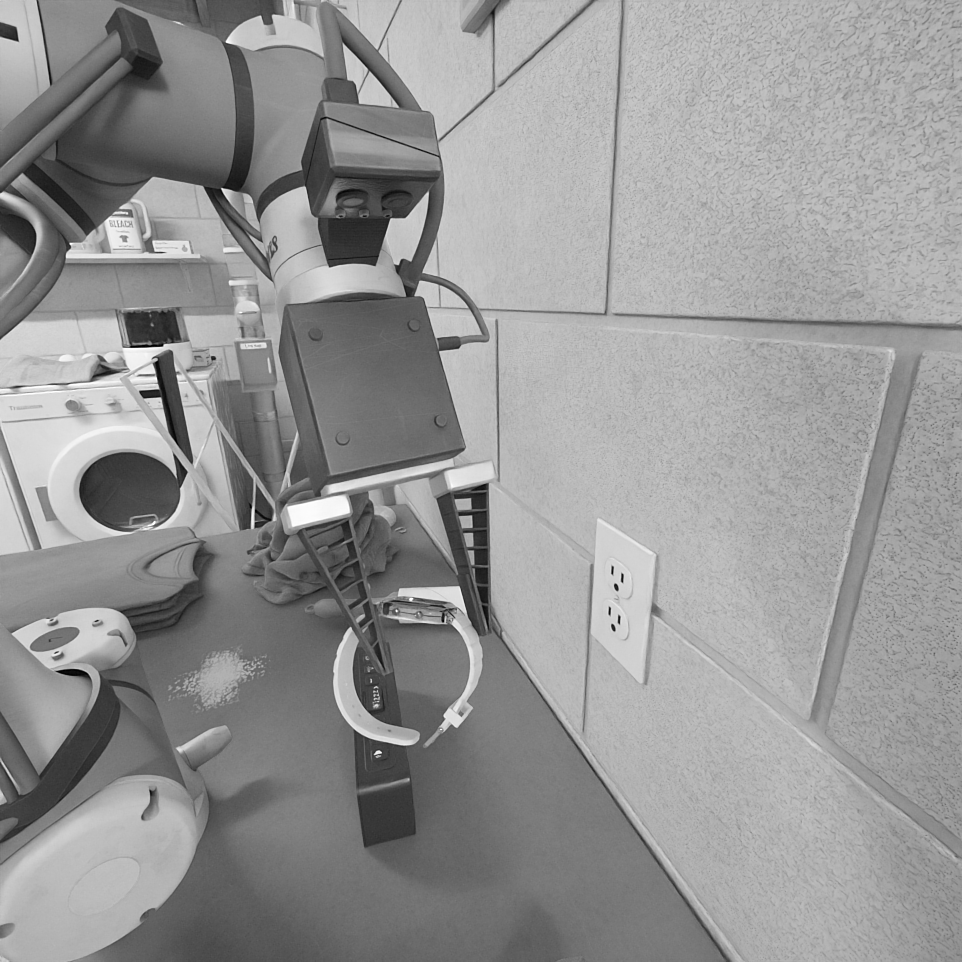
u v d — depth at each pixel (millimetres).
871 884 249
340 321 239
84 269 2396
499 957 353
